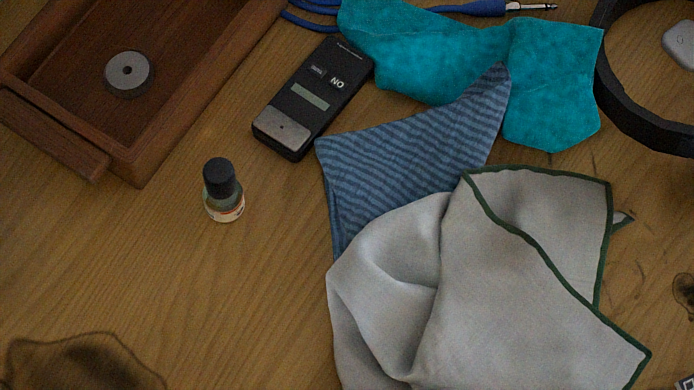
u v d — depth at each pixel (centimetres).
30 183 67.7
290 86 69.6
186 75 70.8
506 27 71.5
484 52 70.6
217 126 69.9
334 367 63.2
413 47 69.2
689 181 69.3
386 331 61.3
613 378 62.5
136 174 65.3
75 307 64.2
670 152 68.3
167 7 73.1
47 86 70.2
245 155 69.0
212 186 61.7
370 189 65.2
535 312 63.3
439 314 60.4
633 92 72.1
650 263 66.7
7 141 68.9
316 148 67.3
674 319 65.0
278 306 64.7
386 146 67.1
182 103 65.8
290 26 73.4
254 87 71.2
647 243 67.2
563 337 63.1
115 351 63.1
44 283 64.8
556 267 65.5
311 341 63.9
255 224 67.0
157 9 73.0
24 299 64.3
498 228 65.1
